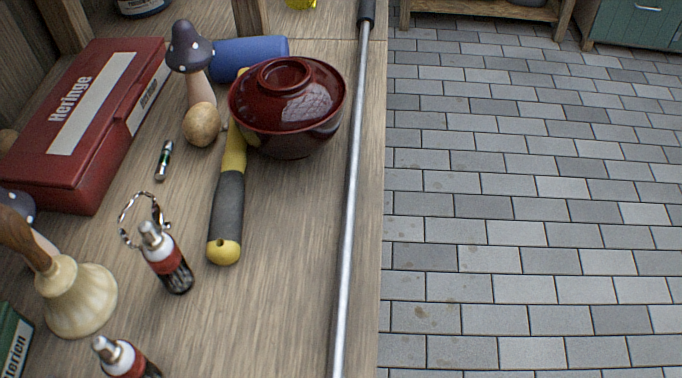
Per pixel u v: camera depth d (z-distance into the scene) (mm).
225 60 568
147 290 426
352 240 438
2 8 562
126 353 316
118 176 515
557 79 1939
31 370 373
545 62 2013
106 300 408
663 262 1375
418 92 1880
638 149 1682
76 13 639
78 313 387
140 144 545
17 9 590
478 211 1518
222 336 399
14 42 594
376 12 711
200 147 530
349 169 488
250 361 385
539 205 1527
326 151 530
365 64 598
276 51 567
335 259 446
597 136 1724
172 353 389
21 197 381
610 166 1630
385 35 671
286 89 447
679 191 1552
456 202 1542
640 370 1167
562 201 1536
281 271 439
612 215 1494
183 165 522
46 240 430
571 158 1654
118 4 707
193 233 466
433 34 2140
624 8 1846
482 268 1389
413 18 2229
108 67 550
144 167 522
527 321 1281
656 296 1303
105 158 489
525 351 1225
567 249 1420
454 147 1692
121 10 714
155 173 500
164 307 416
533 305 1311
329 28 685
